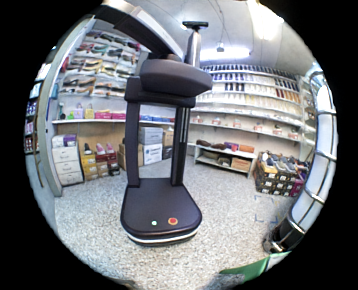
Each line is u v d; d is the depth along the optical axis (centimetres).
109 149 103.8
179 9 42.9
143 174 131.6
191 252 32.7
